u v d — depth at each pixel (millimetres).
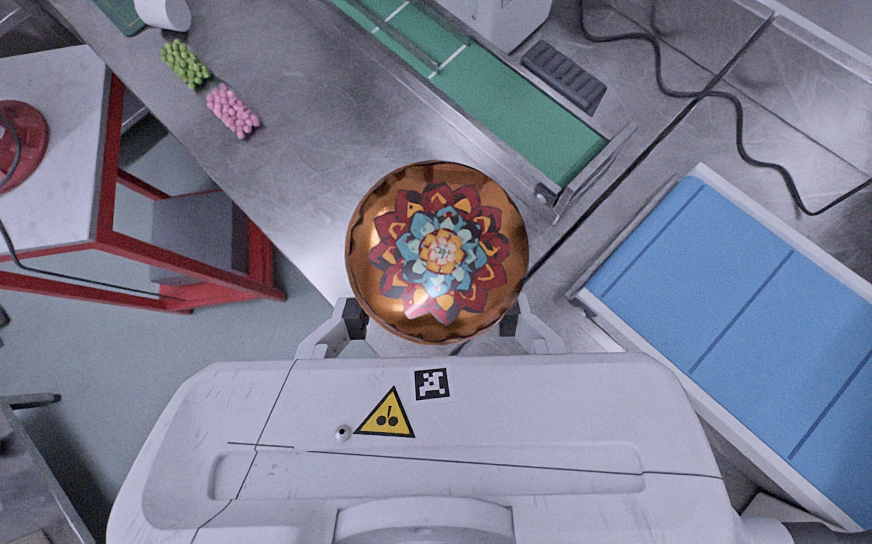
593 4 618
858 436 371
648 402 134
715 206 434
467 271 106
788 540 113
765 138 545
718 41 536
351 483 119
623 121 566
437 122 562
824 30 463
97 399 1374
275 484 119
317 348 167
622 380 142
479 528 99
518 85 505
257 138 599
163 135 1623
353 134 590
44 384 1399
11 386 1405
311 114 603
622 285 420
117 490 1296
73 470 1321
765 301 406
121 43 662
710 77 574
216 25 658
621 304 415
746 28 500
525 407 134
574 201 497
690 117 560
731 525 106
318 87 614
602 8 615
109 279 1481
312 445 126
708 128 554
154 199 1341
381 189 107
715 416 381
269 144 595
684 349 400
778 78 515
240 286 1118
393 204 105
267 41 643
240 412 136
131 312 1444
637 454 123
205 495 115
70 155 709
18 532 1096
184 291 1291
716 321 405
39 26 1372
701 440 124
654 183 540
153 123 1640
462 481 118
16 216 685
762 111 555
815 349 392
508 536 104
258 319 1406
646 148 554
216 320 1415
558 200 467
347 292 531
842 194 519
